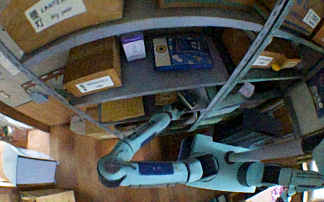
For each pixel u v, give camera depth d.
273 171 0.513
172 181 0.464
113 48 0.550
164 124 0.670
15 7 0.111
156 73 0.662
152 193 1.572
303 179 0.365
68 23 0.247
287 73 0.692
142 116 0.995
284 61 0.620
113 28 0.286
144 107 1.019
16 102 0.973
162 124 0.670
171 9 0.299
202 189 1.579
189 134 1.847
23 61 0.261
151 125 0.626
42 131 1.717
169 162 0.510
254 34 0.520
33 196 0.782
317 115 0.619
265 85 1.078
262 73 0.677
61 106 1.358
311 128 0.695
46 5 0.168
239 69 0.547
